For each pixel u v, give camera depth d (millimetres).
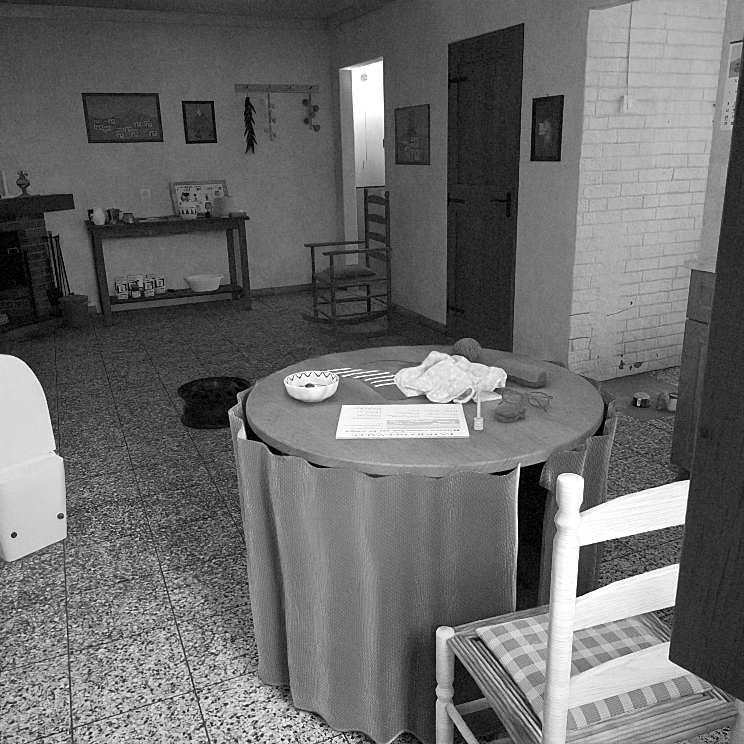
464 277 5073
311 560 1586
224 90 6418
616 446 3331
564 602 970
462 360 1882
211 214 6462
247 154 6651
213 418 3671
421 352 2214
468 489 1433
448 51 4812
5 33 5637
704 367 308
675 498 992
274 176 6808
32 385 2509
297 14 6297
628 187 3954
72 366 4841
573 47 3701
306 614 1645
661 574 1026
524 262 4363
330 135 6924
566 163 3879
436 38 4933
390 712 1611
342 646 1604
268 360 4859
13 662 2006
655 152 3966
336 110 6776
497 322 4763
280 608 1752
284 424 1657
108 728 1766
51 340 5548
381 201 5239
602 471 1611
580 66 3674
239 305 6644
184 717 1794
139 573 2418
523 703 1213
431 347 2266
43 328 5873
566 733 1134
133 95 6114
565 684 1013
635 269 4132
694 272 2658
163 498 2943
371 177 7212
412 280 5807
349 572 1541
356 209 7023
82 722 1787
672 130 3980
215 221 6073
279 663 1806
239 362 4831
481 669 1291
